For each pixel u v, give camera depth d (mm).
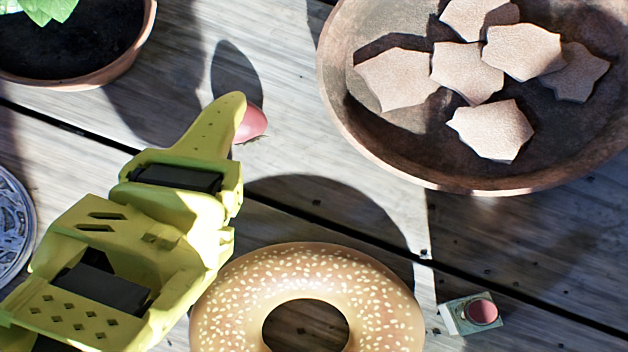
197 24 746
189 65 742
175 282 580
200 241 623
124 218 610
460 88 719
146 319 556
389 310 686
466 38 728
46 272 560
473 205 730
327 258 692
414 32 738
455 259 726
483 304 647
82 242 585
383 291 688
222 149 647
